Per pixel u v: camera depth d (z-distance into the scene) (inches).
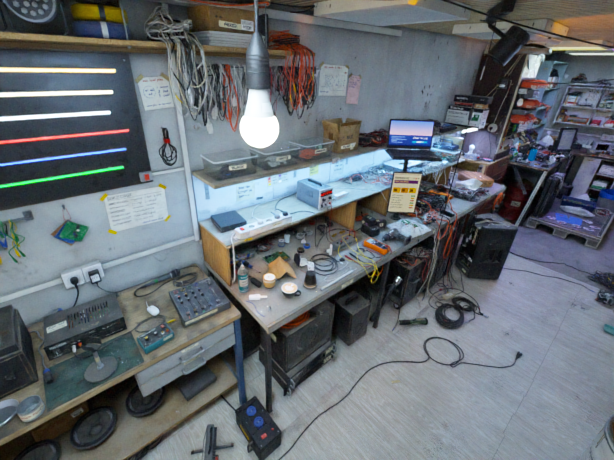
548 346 98.67
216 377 77.00
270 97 77.79
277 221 74.72
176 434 72.13
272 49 64.30
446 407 79.86
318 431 73.68
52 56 48.56
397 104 114.48
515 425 76.34
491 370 90.13
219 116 67.64
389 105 111.48
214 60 65.55
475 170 159.27
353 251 88.05
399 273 107.05
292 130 86.26
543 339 101.19
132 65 56.33
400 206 102.00
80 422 63.09
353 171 111.03
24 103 48.39
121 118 57.72
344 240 90.35
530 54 134.23
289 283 70.94
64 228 56.74
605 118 199.11
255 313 65.12
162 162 66.08
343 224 101.11
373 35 93.62
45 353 54.81
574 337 102.36
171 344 57.38
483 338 100.79
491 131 149.22
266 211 83.02
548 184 162.88
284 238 91.20
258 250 85.11
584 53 163.40
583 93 203.78
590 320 109.65
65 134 53.13
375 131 106.58
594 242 153.83
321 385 84.27
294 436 72.53
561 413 79.38
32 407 46.24
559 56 208.00
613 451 55.99
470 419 77.31
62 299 62.82
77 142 54.64
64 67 49.95
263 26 59.88
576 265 140.81
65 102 51.60
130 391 69.20
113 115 56.72
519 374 89.22
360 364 90.58
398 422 76.12
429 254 108.24
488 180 137.98
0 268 54.33
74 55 50.22
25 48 46.70
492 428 75.53
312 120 89.80
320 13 65.60
